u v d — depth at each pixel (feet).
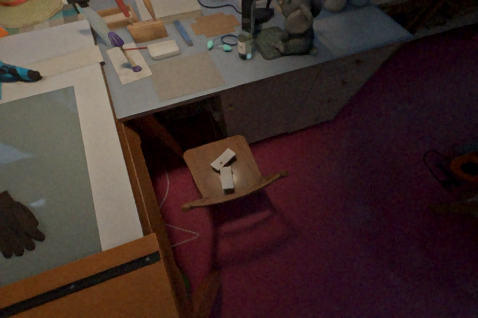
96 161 2.050
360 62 3.036
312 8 2.339
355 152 5.147
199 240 4.341
